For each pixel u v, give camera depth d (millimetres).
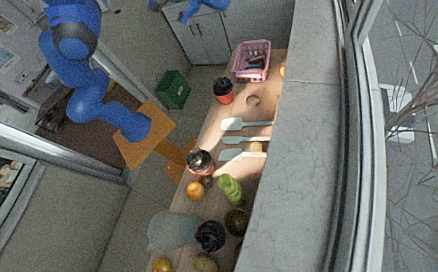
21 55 2620
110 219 1446
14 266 781
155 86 1701
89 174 1334
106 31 1106
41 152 967
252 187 523
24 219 811
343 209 290
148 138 841
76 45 310
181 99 1861
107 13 1069
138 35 1371
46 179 922
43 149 1038
